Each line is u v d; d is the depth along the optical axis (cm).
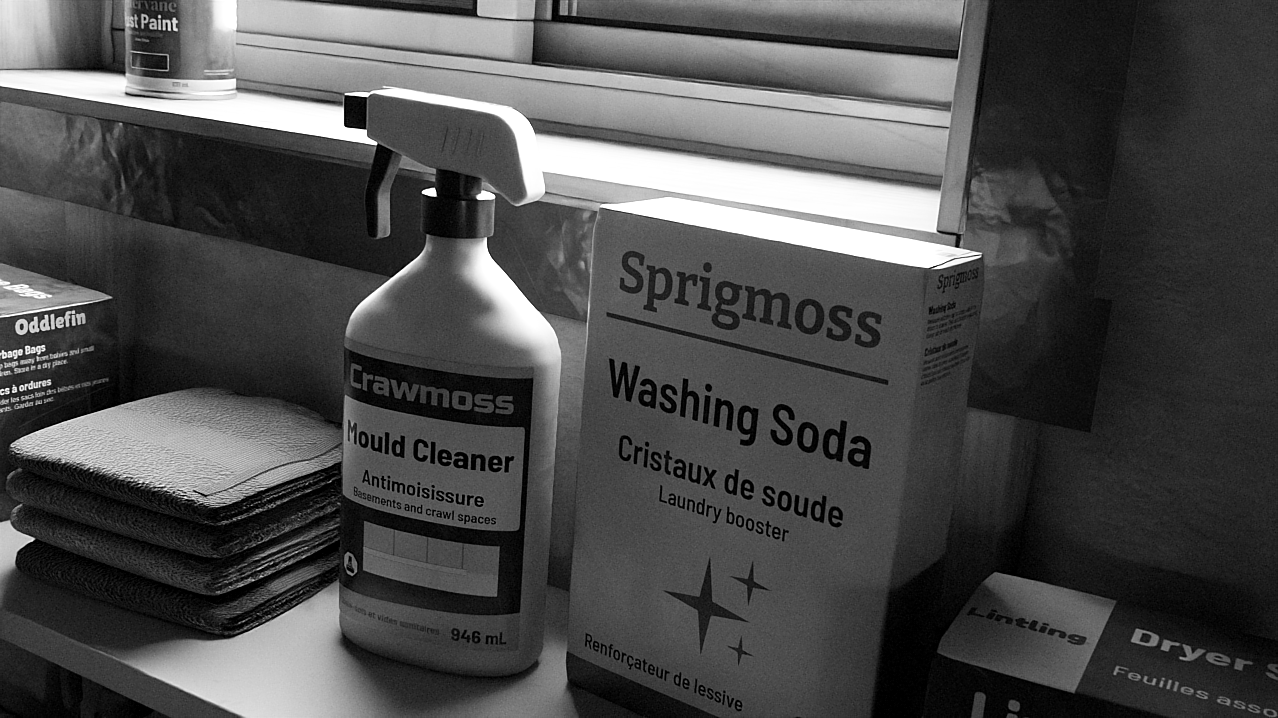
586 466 65.2
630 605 64.9
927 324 54.2
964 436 65.1
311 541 75.8
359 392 66.6
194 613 70.2
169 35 95.1
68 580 73.3
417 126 63.9
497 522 65.7
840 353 56.1
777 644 60.3
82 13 113.2
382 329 65.3
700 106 88.3
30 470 73.5
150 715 87.7
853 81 87.7
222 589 70.7
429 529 66.4
